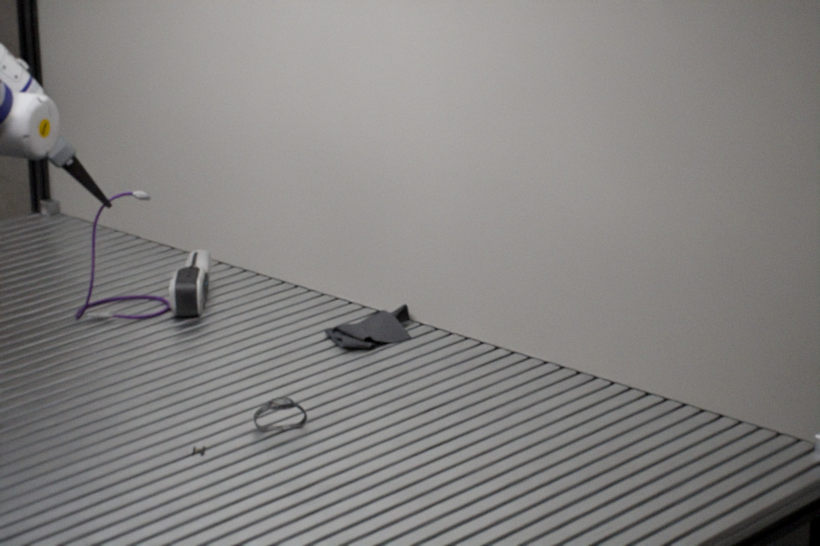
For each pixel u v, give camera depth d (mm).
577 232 3175
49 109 3180
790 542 3222
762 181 2911
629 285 3127
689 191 3005
